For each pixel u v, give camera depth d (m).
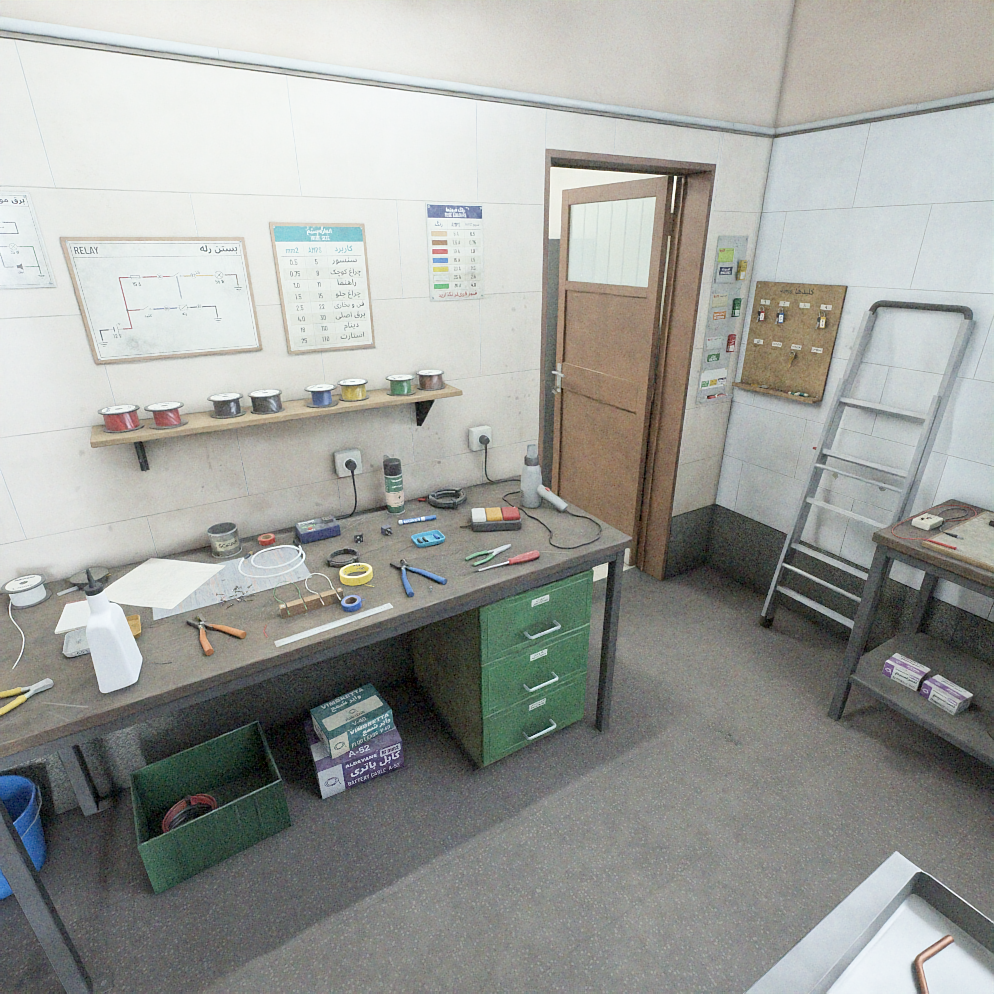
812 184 2.511
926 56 2.094
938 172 2.126
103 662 1.258
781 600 3.088
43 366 1.548
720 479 3.271
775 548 3.051
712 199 2.550
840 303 2.502
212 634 1.481
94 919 1.666
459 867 1.801
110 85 1.428
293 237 1.746
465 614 1.877
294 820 1.950
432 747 2.231
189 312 1.673
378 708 2.119
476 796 2.033
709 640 2.826
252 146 1.620
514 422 2.409
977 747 1.920
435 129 1.855
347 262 1.850
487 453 2.392
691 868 1.795
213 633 1.485
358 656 2.397
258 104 1.594
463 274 2.068
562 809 1.984
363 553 1.867
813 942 0.824
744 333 2.946
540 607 1.916
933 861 1.813
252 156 1.628
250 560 1.824
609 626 2.090
